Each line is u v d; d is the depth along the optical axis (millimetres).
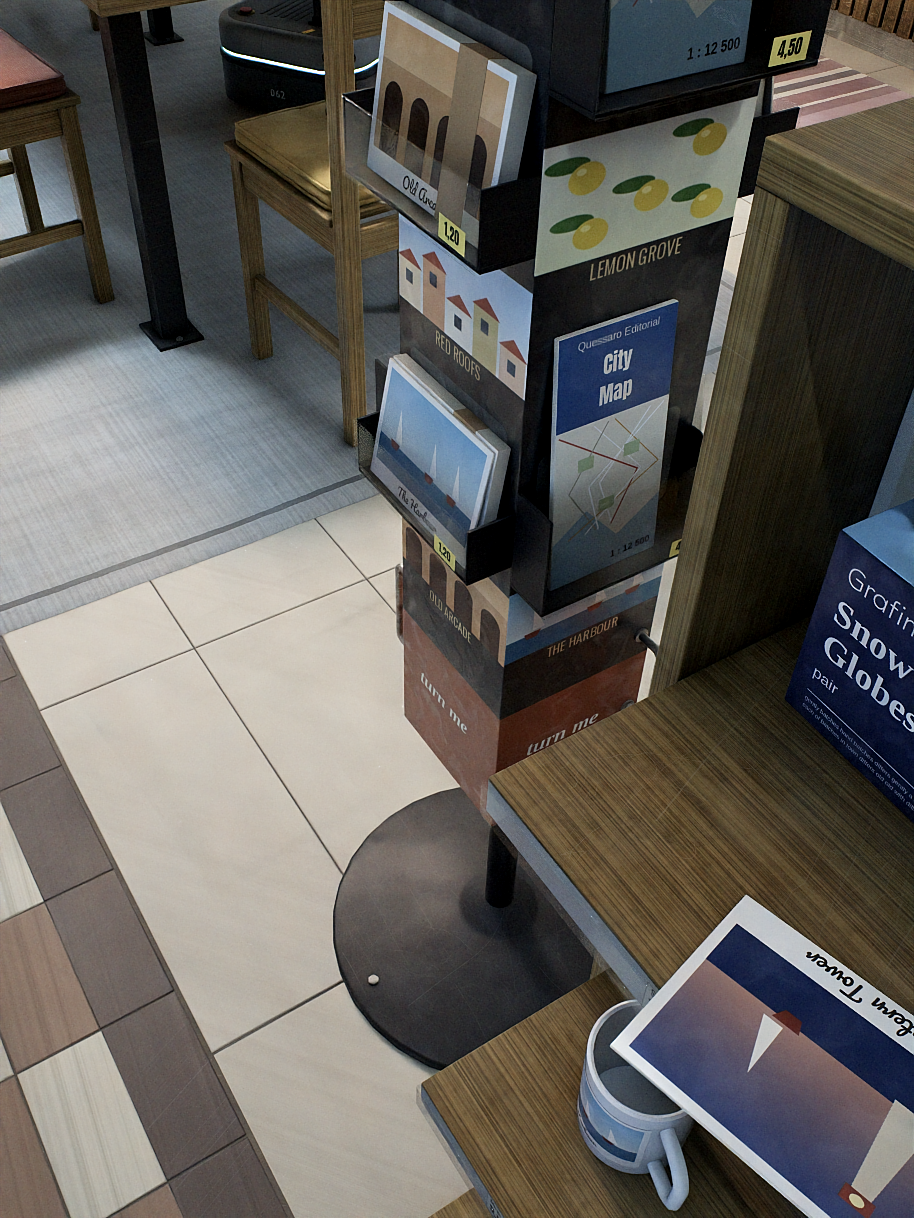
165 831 1582
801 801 601
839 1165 469
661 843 580
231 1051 1365
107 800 1617
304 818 1602
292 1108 1319
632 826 587
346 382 2111
